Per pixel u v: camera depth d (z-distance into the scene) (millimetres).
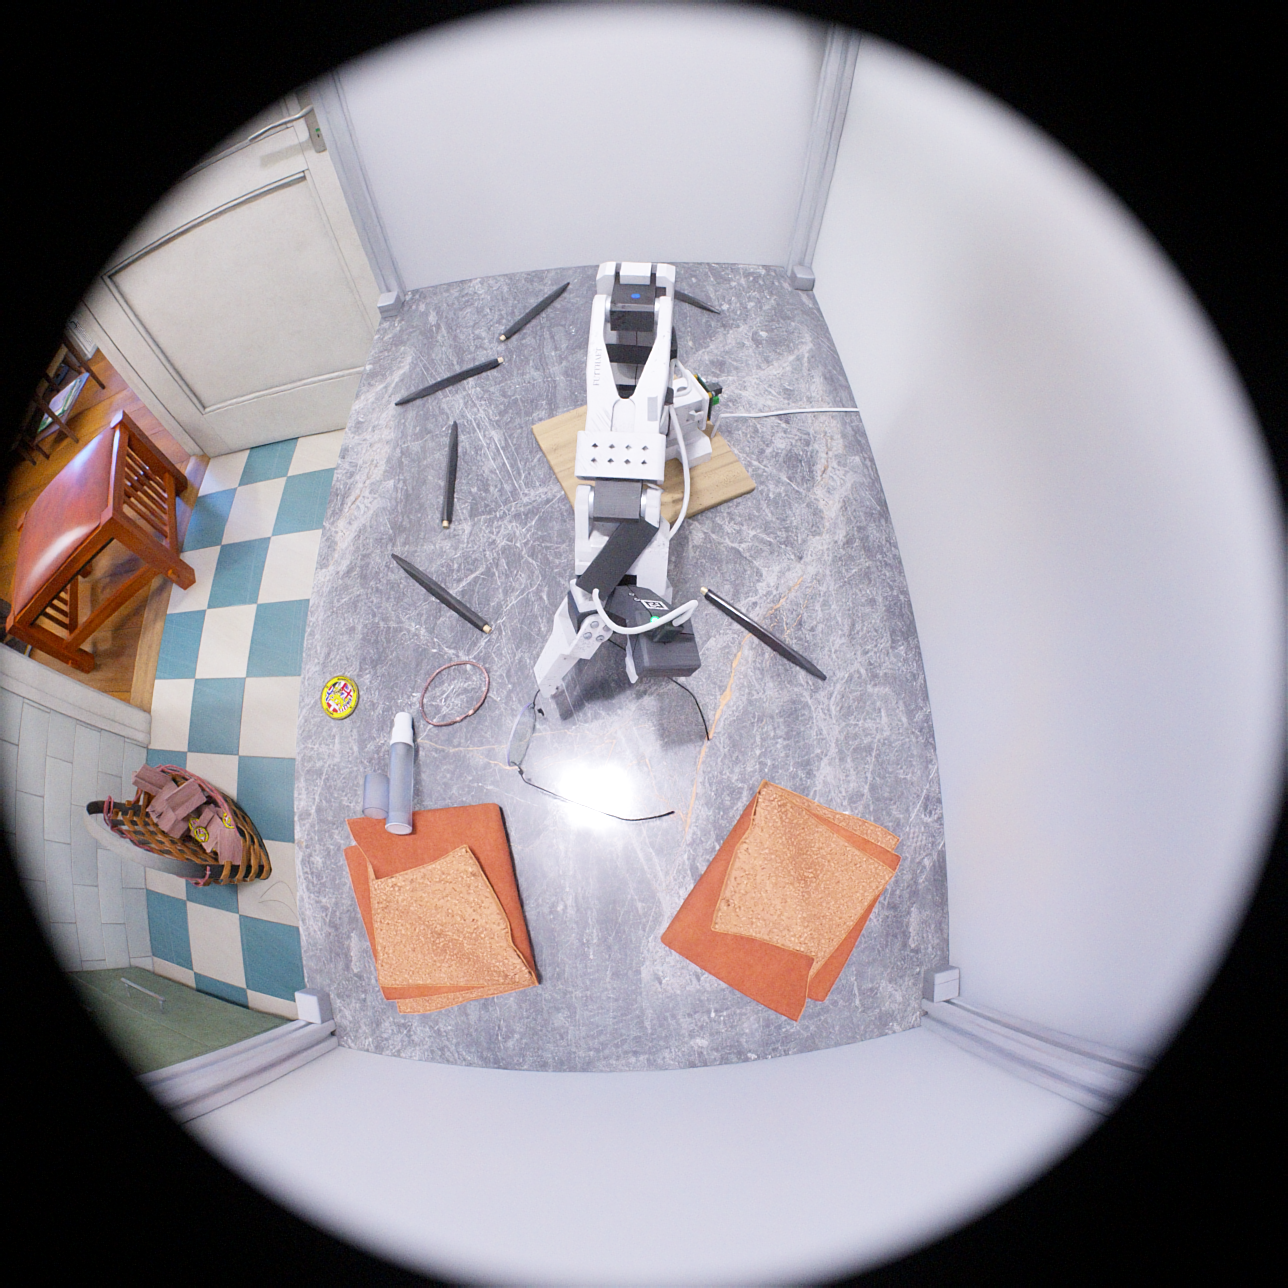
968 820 447
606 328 366
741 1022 442
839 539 581
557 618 444
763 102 450
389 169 501
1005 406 348
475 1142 277
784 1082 370
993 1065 297
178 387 1172
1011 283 295
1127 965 217
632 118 481
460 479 604
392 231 603
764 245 688
